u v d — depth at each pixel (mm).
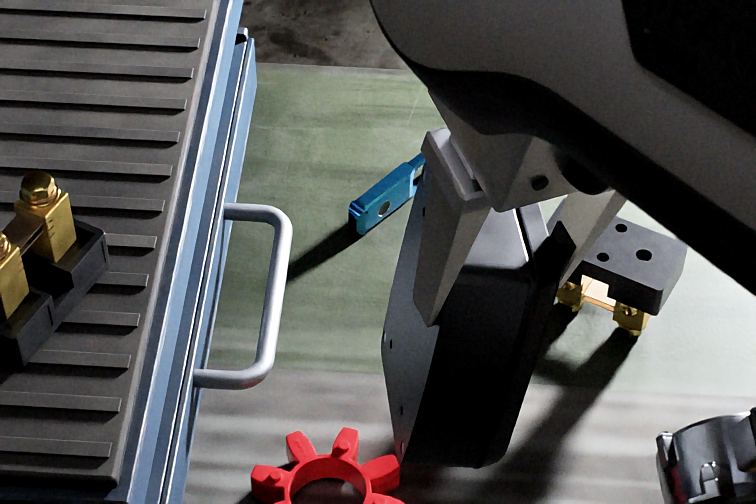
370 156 1011
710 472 753
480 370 687
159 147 825
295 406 882
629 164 298
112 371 730
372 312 927
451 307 666
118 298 758
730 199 272
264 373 858
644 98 288
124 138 828
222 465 857
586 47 302
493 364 686
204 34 883
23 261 752
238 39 1021
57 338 743
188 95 851
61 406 716
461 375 687
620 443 867
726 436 771
